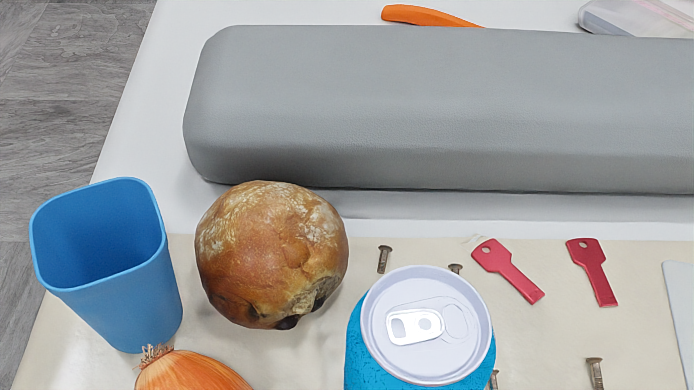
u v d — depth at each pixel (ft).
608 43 1.470
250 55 1.395
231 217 1.151
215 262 1.139
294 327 1.216
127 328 1.050
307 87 1.313
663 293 1.288
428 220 1.407
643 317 1.249
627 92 1.345
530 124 1.293
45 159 4.223
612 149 1.309
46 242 1.003
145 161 1.508
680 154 1.316
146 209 1.078
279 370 1.158
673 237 1.392
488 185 1.388
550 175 1.356
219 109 1.285
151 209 1.062
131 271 0.914
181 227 1.377
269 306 1.120
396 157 1.311
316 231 1.172
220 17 1.921
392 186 1.403
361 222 1.399
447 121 1.288
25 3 5.477
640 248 1.365
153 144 1.547
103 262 1.152
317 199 1.216
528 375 1.161
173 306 1.109
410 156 1.309
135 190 1.051
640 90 1.353
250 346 1.188
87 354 1.165
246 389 0.965
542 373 1.164
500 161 1.320
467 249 1.348
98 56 4.991
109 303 0.961
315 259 1.156
